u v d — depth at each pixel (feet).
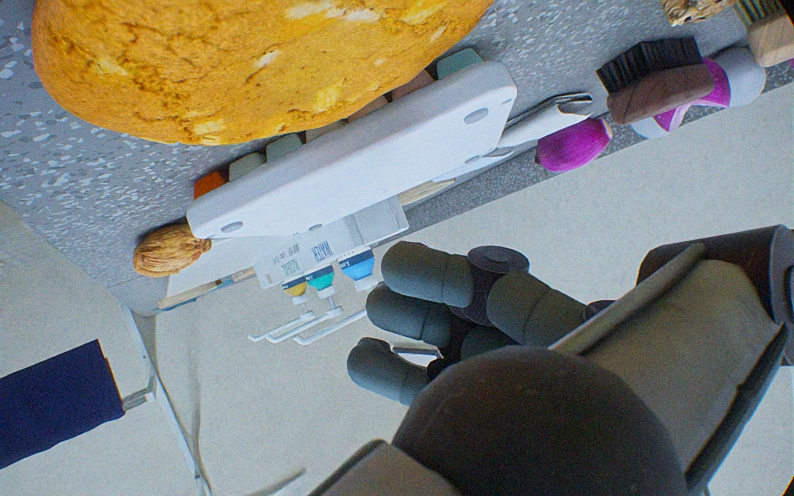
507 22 0.455
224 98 0.235
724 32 0.941
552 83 0.855
